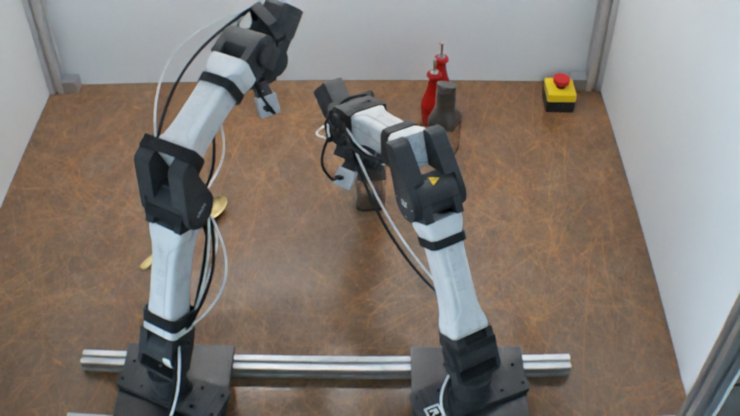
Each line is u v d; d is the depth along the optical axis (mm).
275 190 1806
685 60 1442
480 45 2004
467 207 1764
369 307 1578
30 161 1882
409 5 1928
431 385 1399
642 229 1710
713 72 1310
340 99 1489
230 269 1647
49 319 1554
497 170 1844
